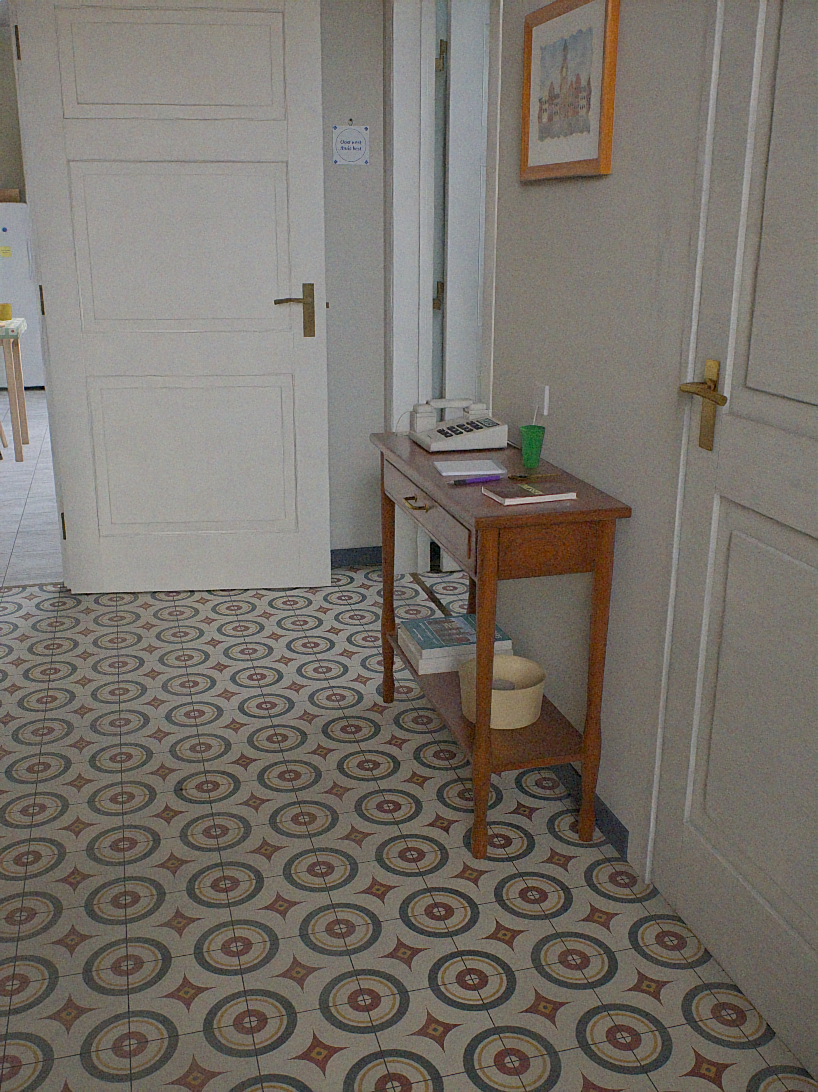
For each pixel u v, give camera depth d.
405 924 2.018
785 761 1.662
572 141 2.188
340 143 3.651
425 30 3.470
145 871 2.179
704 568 1.845
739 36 1.626
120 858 2.223
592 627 2.145
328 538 3.805
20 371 6.191
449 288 3.713
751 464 1.683
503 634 2.689
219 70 3.320
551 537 2.056
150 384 3.595
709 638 1.869
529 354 2.537
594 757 2.222
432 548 4.190
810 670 1.582
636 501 2.061
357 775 2.560
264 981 1.865
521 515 1.993
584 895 2.106
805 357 1.538
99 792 2.480
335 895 2.104
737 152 1.655
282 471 3.721
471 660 2.451
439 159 3.766
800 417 1.571
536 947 1.954
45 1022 1.766
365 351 3.895
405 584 3.906
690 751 1.942
